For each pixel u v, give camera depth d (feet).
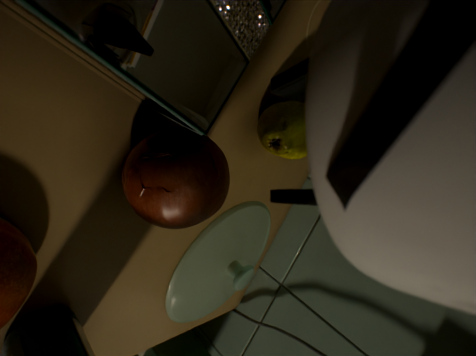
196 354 1.477
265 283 1.600
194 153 0.512
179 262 0.950
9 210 0.485
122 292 0.810
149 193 0.488
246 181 1.061
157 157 0.493
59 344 0.564
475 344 1.050
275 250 1.601
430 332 1.133
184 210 0.506
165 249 0.872
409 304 1.190
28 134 0.455
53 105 0.463
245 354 1.593
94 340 0.814
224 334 1.699
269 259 1.613
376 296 1.266
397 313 1.209
